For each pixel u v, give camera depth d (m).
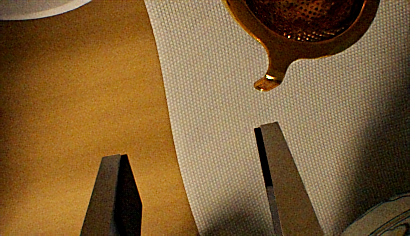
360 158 0.358
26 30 0.338
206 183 0.355
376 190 0.362
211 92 0.347
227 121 0.351
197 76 0.346
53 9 0.311
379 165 0.359
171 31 0.341
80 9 0.338
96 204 0.206
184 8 0.340
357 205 0.362
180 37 0.342
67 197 0.353
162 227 0.359
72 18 0.338
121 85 0.345
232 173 0.355
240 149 0.353
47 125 0.346
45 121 0.346
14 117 0.345
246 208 0.359
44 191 0.352
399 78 0.352
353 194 0.361
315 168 0.358
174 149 0.352
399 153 0.359
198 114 0.349
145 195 0.355
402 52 0.350
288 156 0.208
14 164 0.349
